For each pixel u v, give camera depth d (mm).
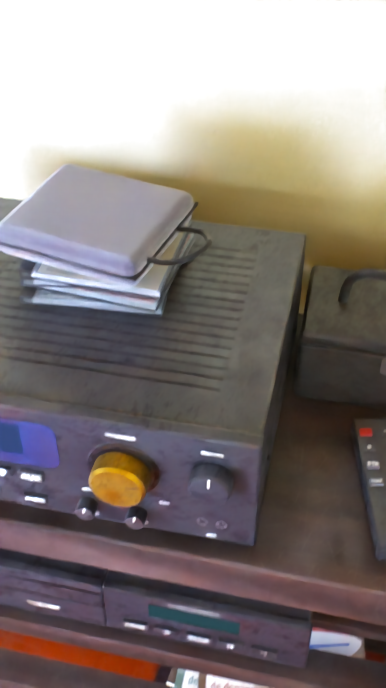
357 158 1024
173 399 769
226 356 809
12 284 893
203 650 985
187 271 907
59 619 1016
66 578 950
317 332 917
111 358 809
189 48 984
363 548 830
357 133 1004
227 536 814
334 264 1129
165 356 811
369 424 921
